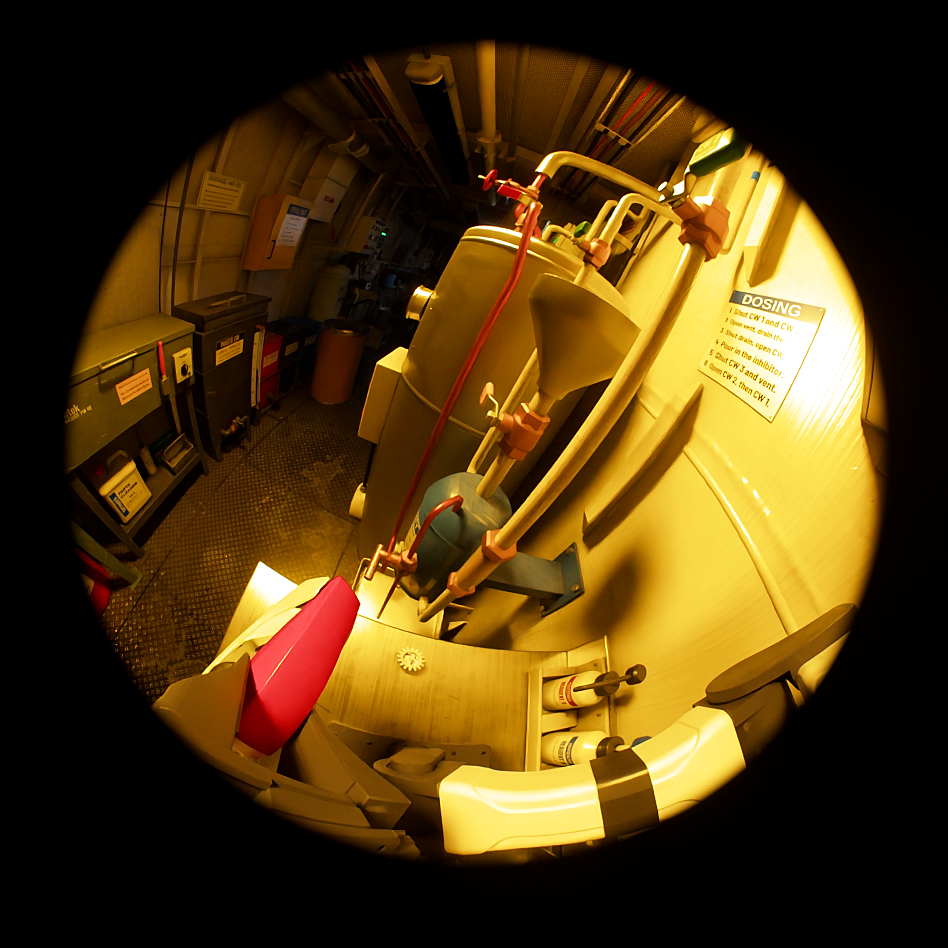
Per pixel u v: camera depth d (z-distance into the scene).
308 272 1.649
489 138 0.455
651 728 0.108
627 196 0.175
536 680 0.254
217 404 0.858
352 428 1.890
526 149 0.587
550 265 0.321
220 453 1.000
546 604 0.467
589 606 0.365
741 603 0.120
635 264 0.562
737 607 0.123
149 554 0.359
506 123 0.404
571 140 0.378
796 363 0.103
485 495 0.339
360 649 0.228
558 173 0.660
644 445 0.348
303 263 1.483
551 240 0.885
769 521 0.127
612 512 0.429
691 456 0.286
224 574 0.647
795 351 0.102
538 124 0.361
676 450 0.325
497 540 0.222
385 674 0.214
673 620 0.200
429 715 0.185
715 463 0.238
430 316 0.468
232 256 0.684
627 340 0.169
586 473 0.564
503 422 0.282
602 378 0.221
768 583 0.098
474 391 0.460
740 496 0.181
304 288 1.760
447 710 0.198
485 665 0.276
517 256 0.304
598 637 0.303
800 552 0.074
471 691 0.234
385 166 0.879
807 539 0.071
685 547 0.244
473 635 0.696
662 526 0.302
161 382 0.371
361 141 0.512
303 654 0.072
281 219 0.680
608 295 0.349
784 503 0.112
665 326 0.109
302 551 1.023
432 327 0.462
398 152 0.667
